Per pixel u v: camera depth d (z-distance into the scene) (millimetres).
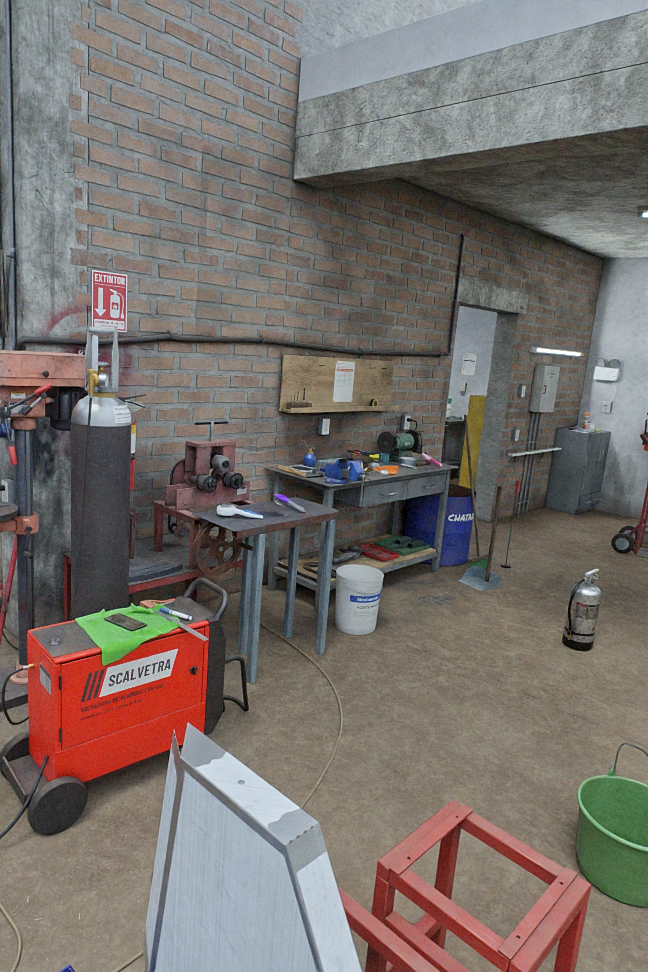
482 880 2238
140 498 3842
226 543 3422
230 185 3859
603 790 2450
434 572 5304
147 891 2084
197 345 3913
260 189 4019
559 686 3620
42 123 3053
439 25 3361
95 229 3334
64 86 3089
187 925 1255
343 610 4050
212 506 4244
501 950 1385
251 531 3168
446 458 9518
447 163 3532
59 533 3524
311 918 1011
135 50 3298
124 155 3365
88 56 3148
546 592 5074
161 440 3870
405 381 5464
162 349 3747
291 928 1033
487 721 3214
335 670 3591
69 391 2976
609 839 2165
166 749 2578
